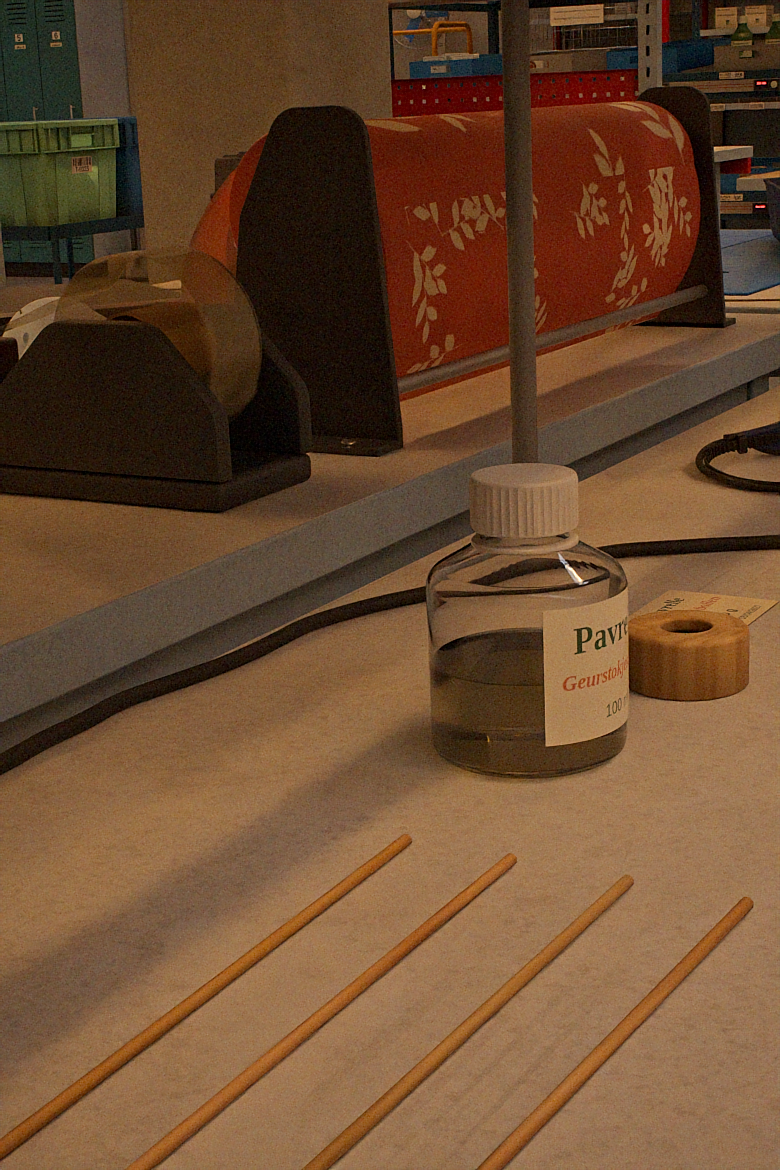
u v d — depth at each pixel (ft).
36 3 37.759
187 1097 1.241
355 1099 1.230
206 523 2.907
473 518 1.783
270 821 1.706
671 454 3.285
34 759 1.894
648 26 14.986
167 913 1.523
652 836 1.636
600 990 1.363
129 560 2.694
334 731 1.938
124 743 1.929
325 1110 1.218
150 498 3.023
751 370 4.624
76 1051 1.308
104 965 1.436
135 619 2.523
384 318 3.383
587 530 2.757
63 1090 1.257
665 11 30.949
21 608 2.463
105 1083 1.264
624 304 4.578
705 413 4.593
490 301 3.834
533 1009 1.340
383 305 3.378
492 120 3.969
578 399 3.891
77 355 3.026
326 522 2.931
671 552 2.590
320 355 3.472
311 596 3.063
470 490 1.783
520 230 3.104
